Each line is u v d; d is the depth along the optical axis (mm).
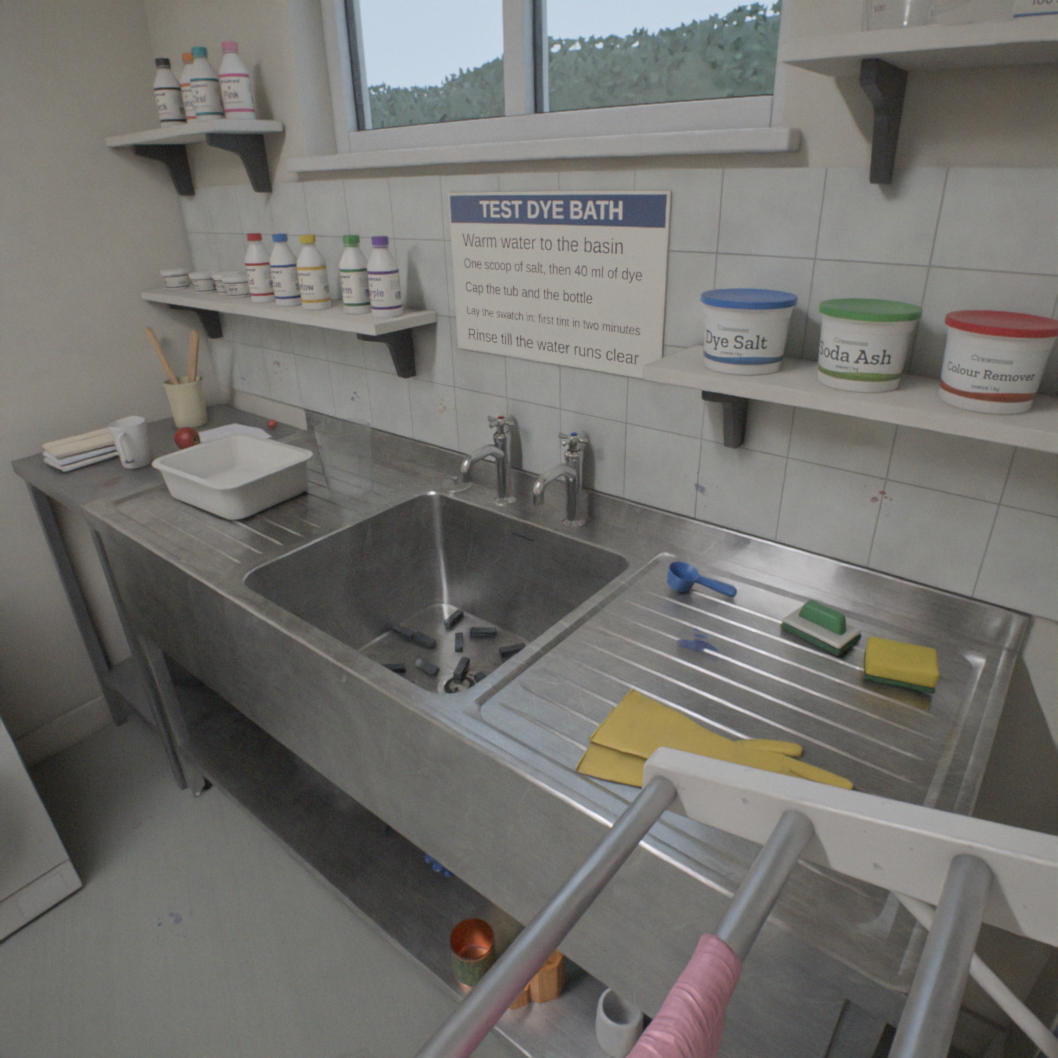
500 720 907
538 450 1445
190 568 1267
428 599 1645
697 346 1129
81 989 1453
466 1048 370
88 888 1675
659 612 1118
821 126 922
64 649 2044
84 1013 1407
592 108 1232
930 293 906
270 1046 1355
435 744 916
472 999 388
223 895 1660
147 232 1925
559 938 428
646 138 1038
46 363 1816
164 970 1493
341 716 1081
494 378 1449
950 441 956
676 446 1236
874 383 869
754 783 487
